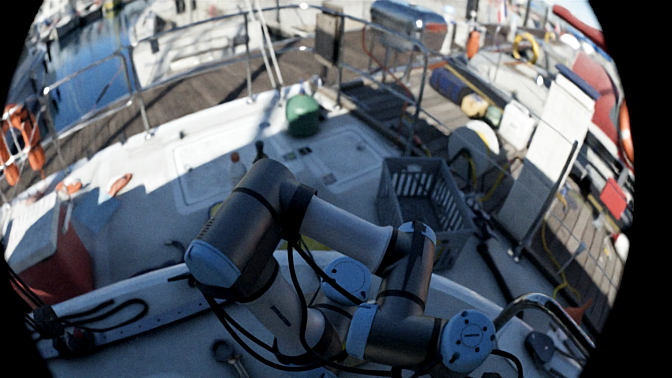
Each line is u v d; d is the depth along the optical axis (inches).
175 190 55.24
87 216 48.24
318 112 66.53
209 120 73.57
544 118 48.61
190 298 26.24
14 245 23.63
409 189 53.79
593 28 83.82
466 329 9.59
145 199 53.04
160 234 47.34
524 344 21.54
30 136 42.06
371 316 11.54
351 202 54.71
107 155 63.02
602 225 71.92
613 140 79.24
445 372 9.78
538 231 72.38
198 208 52.24
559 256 66.63
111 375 18.43
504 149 102.91
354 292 18.60
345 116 75.94
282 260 30.26
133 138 68.18
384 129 69.14
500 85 136.77
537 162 53.47
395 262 13.61
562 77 41.09
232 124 72.15
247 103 79.37
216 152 64.01
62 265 28.54
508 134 106.22
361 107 113.83
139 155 63.03
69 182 55.23
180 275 26.25
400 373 10.90
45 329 13.77
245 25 66.15
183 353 22.03
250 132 69.65
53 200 31.16
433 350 10.01
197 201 53.48
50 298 28.65
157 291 26.24
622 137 52.13
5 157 41.23
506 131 106.83
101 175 57.55
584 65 89.85
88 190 53.75
